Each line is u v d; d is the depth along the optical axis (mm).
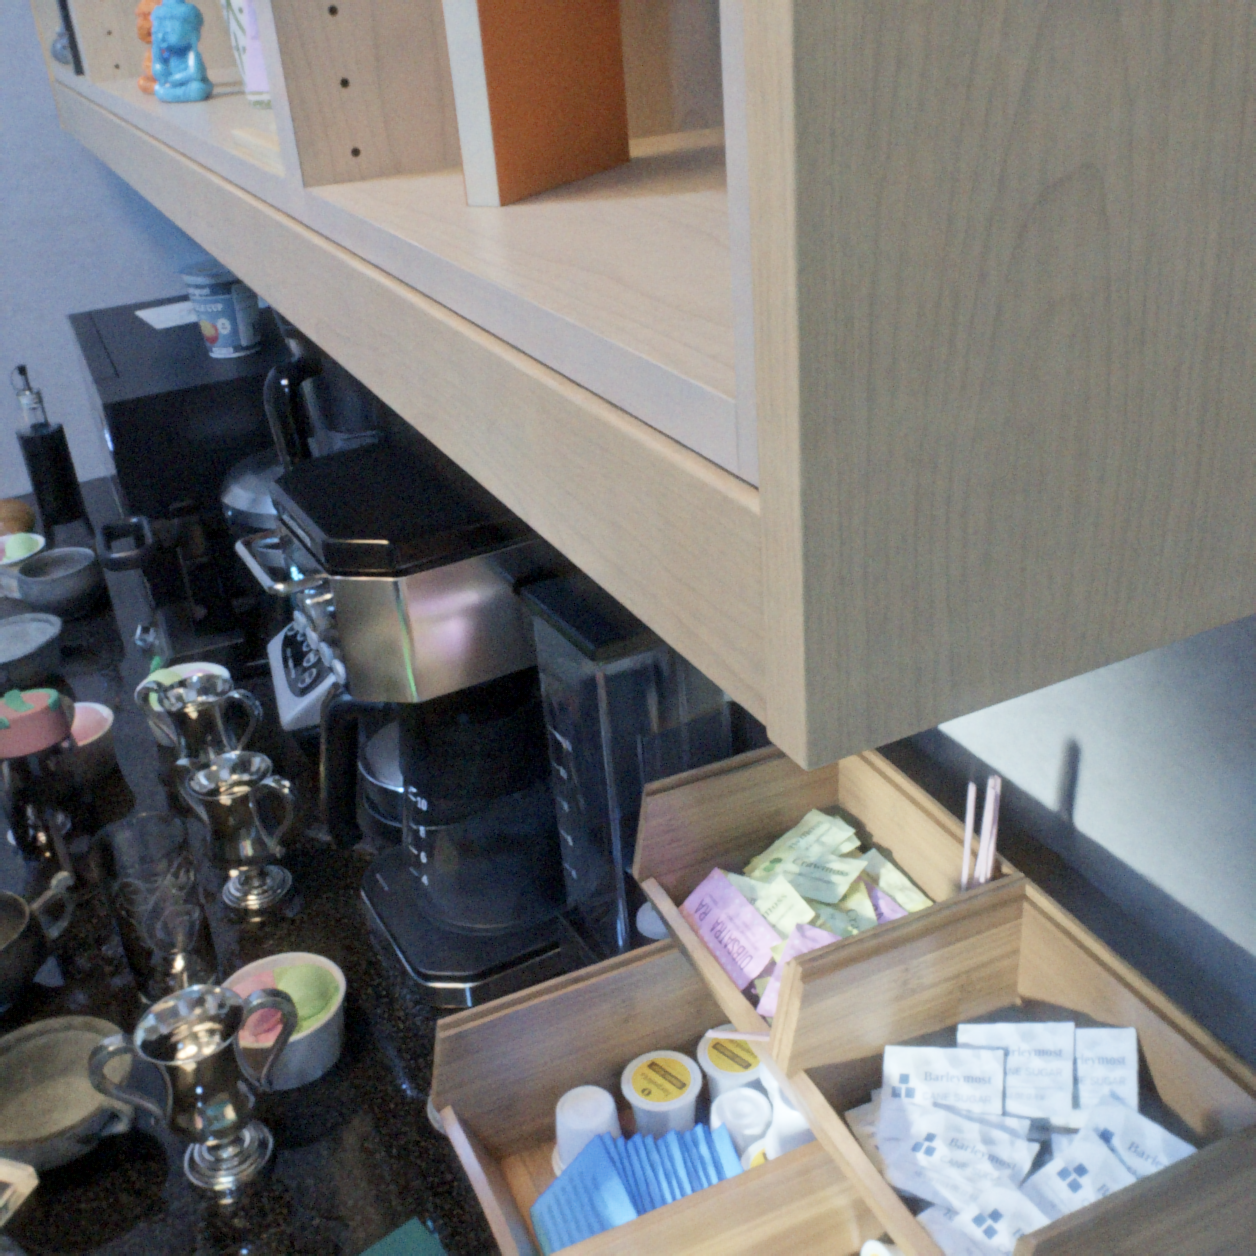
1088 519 336
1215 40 296
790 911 776
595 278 448
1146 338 321
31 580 1635
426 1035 997
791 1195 727
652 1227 690
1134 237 308
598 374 394
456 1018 825
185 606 1552
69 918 1091
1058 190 293
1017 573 332
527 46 576
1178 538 354
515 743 981
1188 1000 715
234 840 1107
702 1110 905
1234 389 341
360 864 1189
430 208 590
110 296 2053
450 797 987
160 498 1609
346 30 649
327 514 881
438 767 983
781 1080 725
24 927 1036
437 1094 836
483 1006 832
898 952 677
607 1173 816
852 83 262
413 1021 1011
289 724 1289
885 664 325
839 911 786
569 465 423
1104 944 658
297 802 1091
